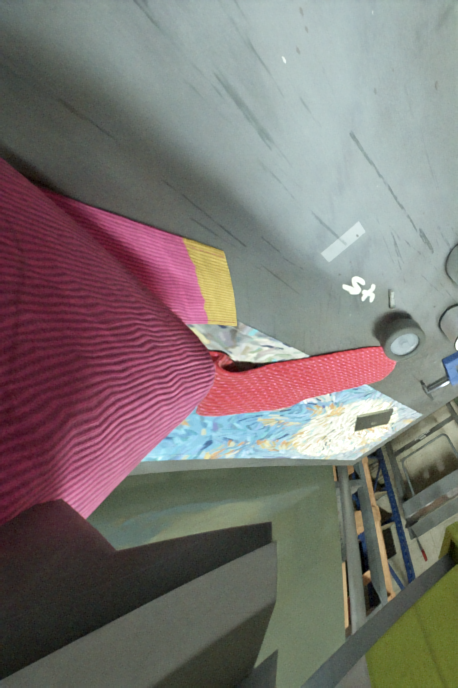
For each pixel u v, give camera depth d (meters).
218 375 0.221
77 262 0.104
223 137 0.144
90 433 0.081
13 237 0.091
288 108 0.145
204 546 0.051
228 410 0.267
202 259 0.172
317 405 0.349
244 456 0.371
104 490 0.090
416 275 0.252
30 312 0.083
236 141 0.146
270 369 0.255
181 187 0.151
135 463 0.099
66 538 0.058
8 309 0.079
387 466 2.732
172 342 0.120
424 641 0.050
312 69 0.141
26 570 0.051
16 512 0.068
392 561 2.283
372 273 0.228
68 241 0.107
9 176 0.106
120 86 0.131
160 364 0.108
